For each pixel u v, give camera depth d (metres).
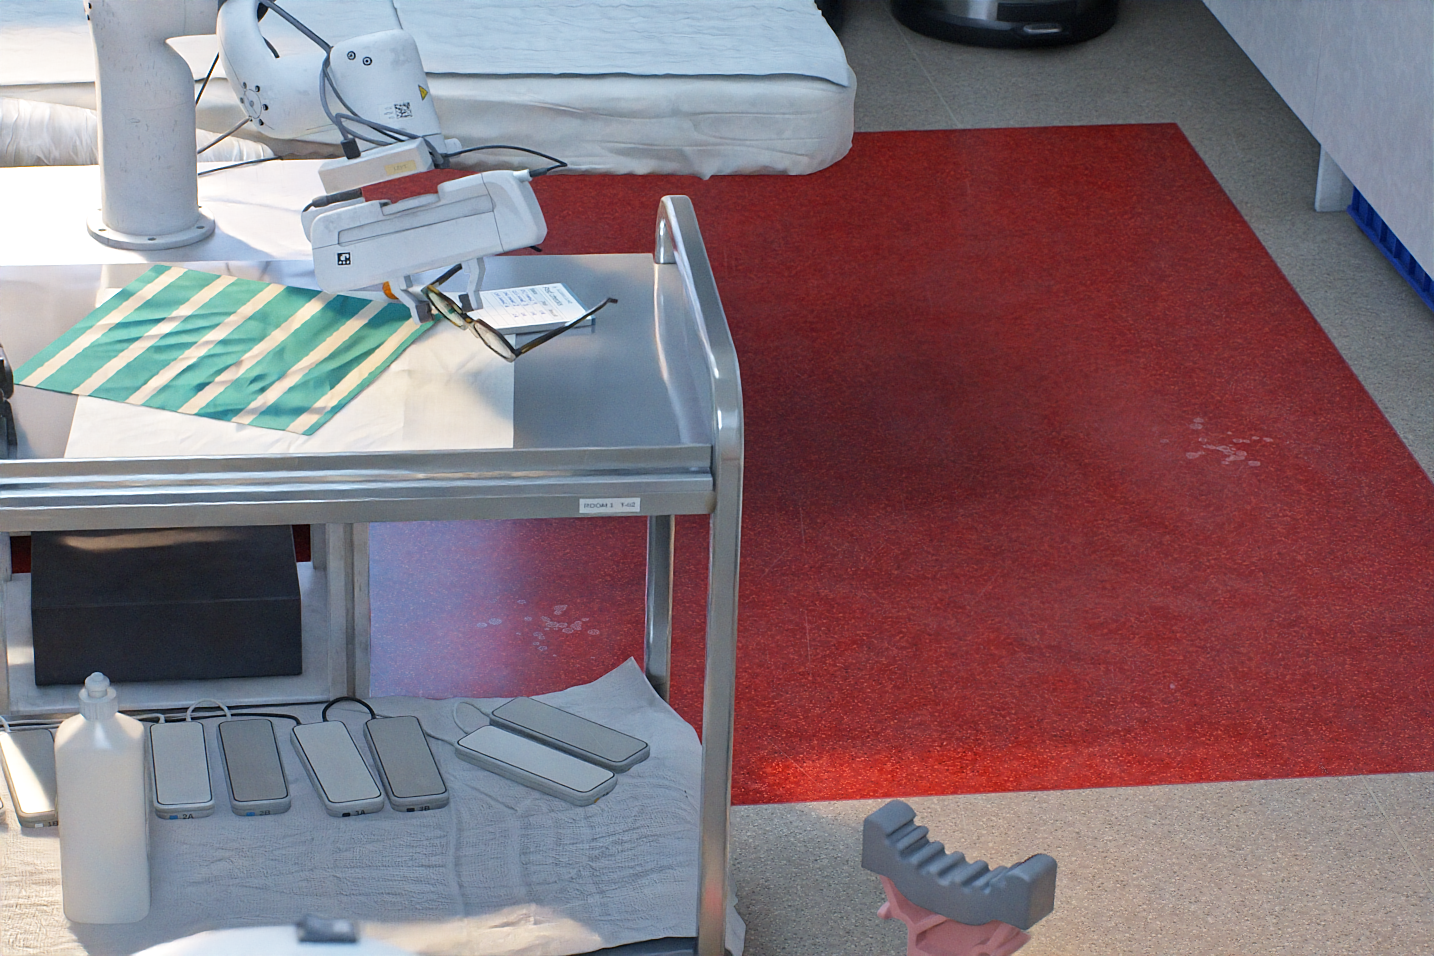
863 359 5.487
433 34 4.607
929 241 5.857
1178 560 4.984
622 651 4.741
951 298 5.677
